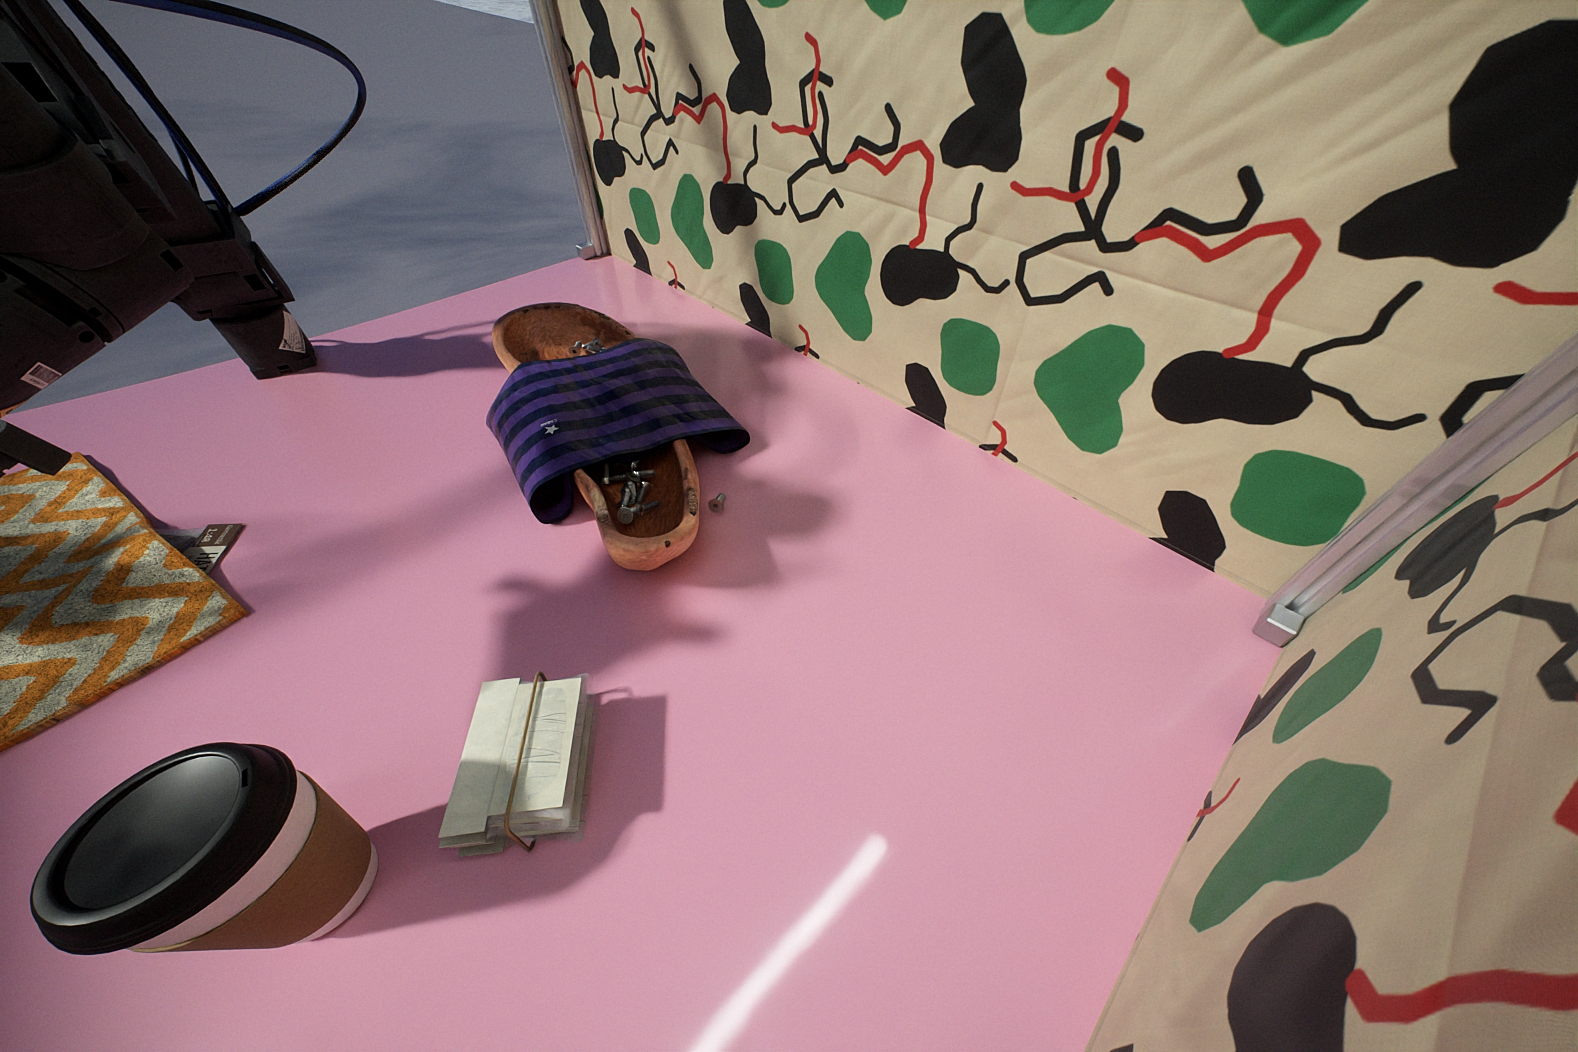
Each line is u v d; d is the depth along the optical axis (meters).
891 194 0.467
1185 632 0.395
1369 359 0.314
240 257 0.534
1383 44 0.265
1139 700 0.360
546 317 0.618
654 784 0.326
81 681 0.369
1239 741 0.334
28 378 0.251
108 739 0.348
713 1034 0.253
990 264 0.437
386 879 0.294
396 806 0.318
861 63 0.431
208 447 0.536
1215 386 0.369
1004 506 0.480
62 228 0.243
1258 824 0.243
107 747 0.345
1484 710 0.173
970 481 0.502
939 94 0.402
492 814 0.279
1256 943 0.190
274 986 0.268
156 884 0.202
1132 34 0.317
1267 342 0.340
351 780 0.328
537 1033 0.254
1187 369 0.376
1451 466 0.300
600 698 0.362
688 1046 0.251
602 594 0.418
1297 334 0.329
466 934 0.278
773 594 0.418
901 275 0.500
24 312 0.244
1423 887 0.148
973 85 0.383
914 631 0.396
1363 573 0.349
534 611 0.408
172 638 0.389
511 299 0.749
